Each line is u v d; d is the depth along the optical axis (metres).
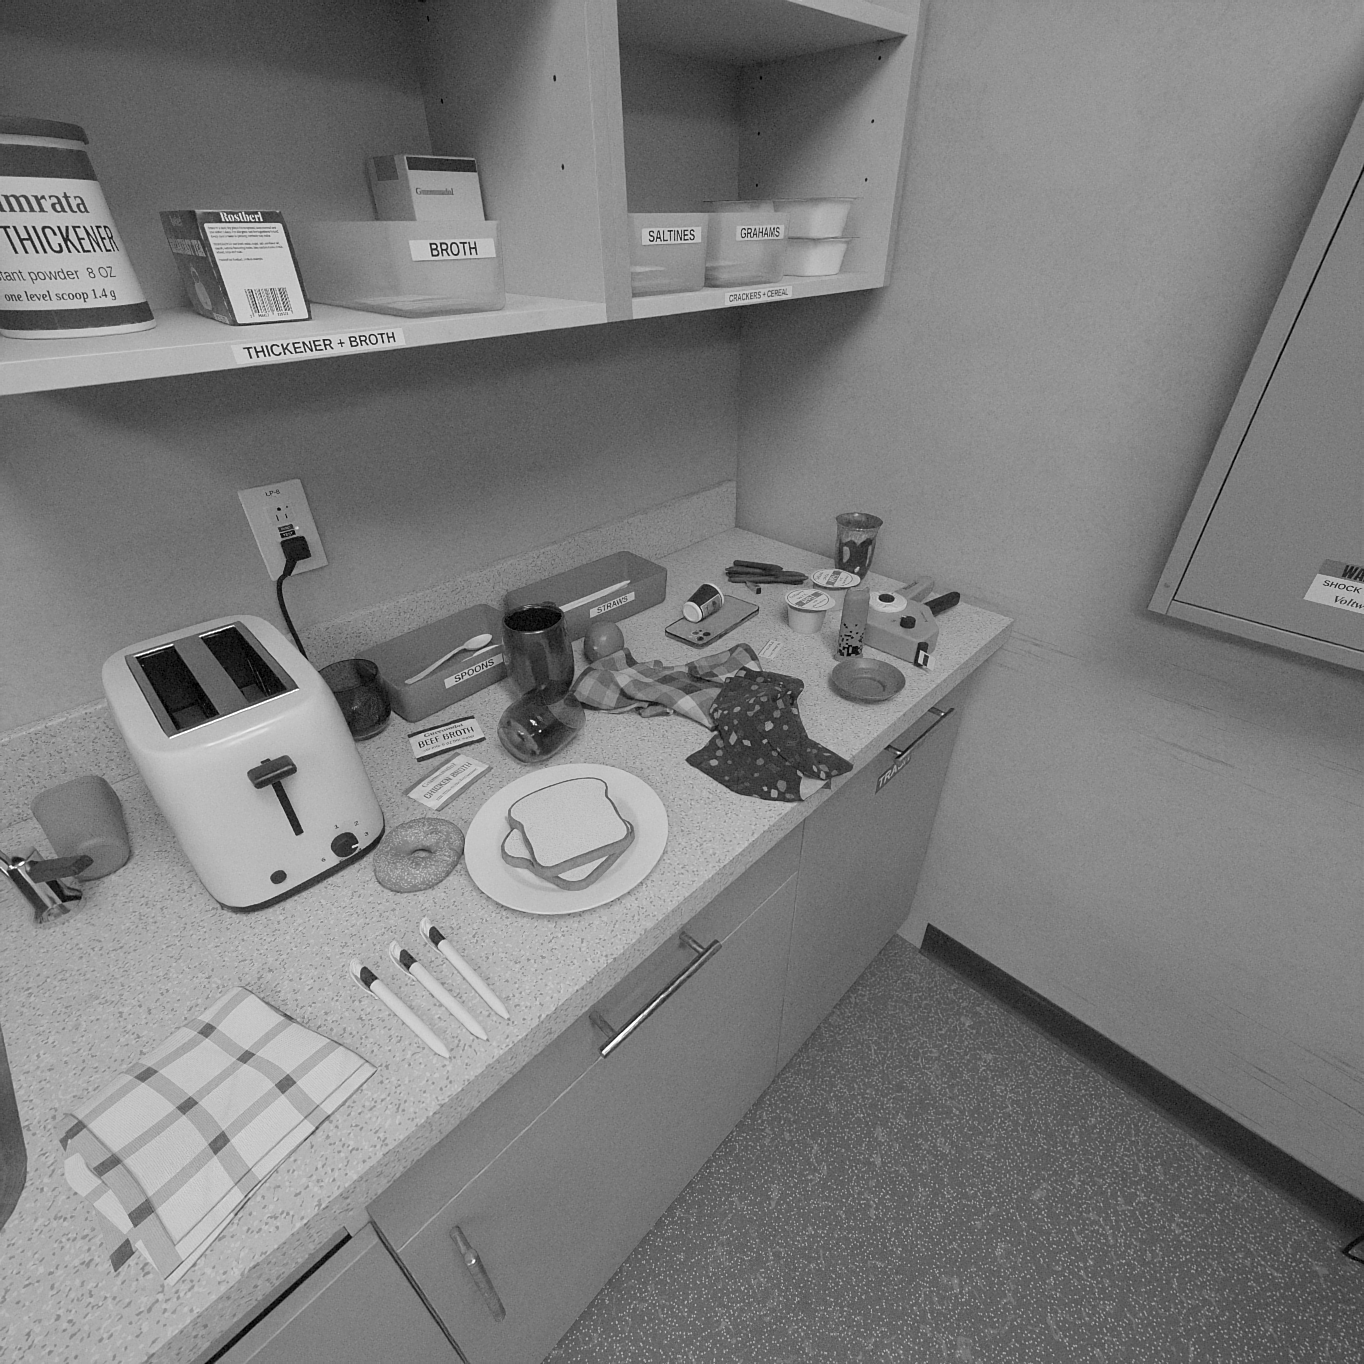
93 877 0.687
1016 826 1.310
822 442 1.262
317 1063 0.530
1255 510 0.789
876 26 0.840
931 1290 1.128
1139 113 0.796
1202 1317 1.101
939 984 1.570
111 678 0.651
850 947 1.324
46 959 0.619
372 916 0.652
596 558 1.216
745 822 0.748
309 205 0.733
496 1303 0.700
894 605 1.058
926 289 1.030
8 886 0.688
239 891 0.633
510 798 0.762
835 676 0.953
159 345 0.478
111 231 0.511
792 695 0.879
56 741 0.755
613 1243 1.006
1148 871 1.163
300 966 0.609
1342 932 0.997
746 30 0.847
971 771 1.331
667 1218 1.210
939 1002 1.534
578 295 0.725
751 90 1.049
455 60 0.711
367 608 0.958
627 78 0.927
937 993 1.552
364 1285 0.599
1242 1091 1.211
